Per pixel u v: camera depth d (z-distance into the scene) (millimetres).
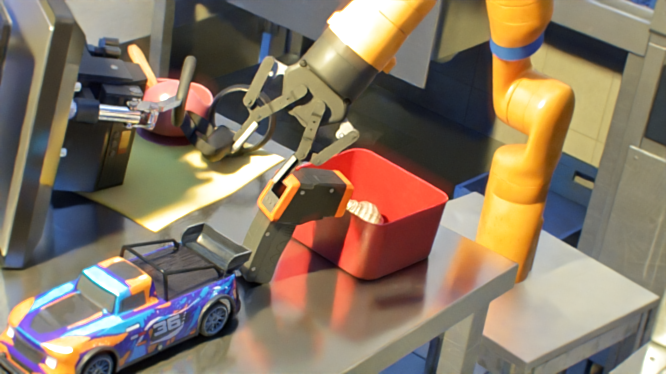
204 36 4168
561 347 2098
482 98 3992
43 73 1634
